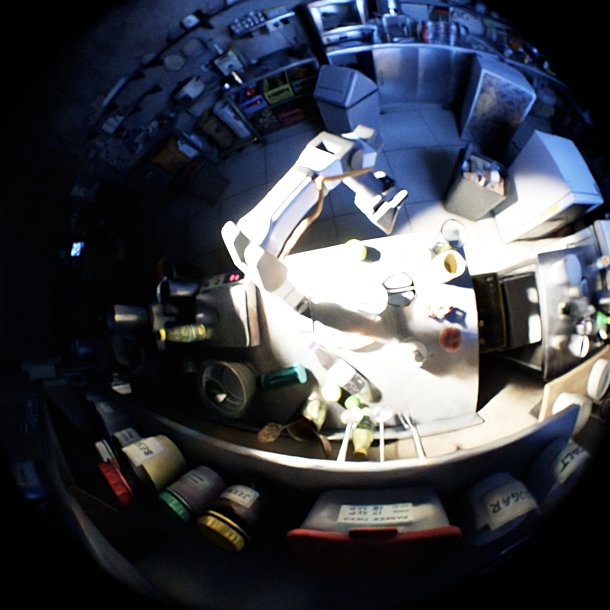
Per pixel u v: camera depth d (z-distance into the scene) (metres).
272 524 0.221
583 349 0.199
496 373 0.672
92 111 0.854
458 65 0.632
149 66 0.832
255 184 1.928
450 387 0.512
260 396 0.756
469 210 1.065
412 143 1.380
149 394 1.027
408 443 0.461
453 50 0.499
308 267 0.734
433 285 0.574
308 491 0.211
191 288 0.834
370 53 0.832
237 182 2.027
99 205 2.272
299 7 0.560
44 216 1.478
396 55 0.771
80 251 2.171
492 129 0.841
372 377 0.617
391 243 0.636
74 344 1.398
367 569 0.071
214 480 0.242
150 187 2.343
